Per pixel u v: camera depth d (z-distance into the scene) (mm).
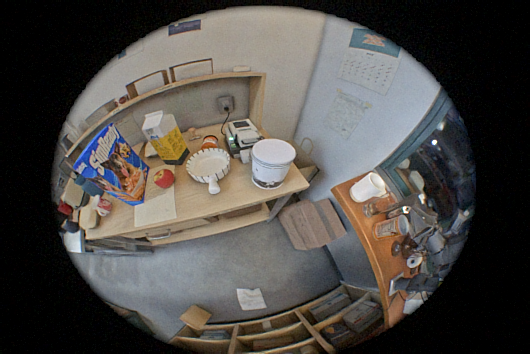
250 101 534
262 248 1047
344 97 393
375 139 373
